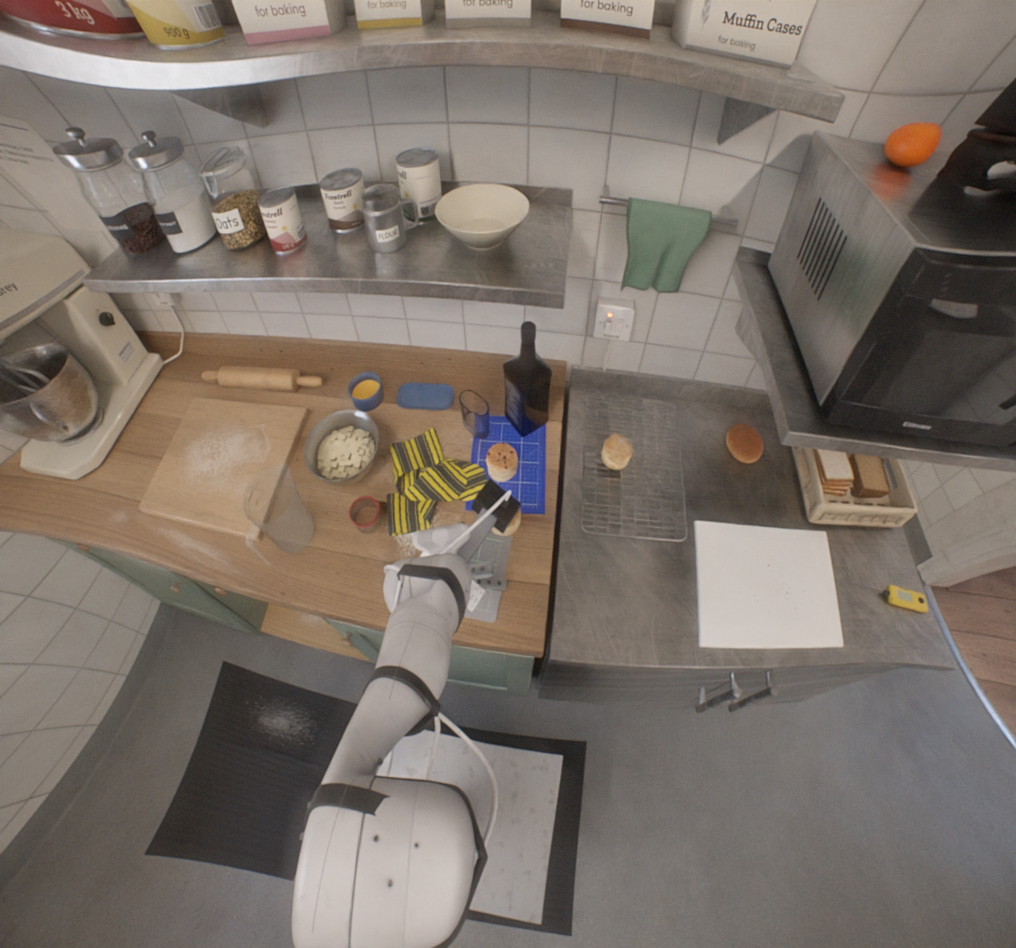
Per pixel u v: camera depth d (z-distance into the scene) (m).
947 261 0.401
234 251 0.780
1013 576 1.768
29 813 1.199
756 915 1.140
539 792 0.803
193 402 1.134
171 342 1.250
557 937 1.113
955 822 1.280
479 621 0.864
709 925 1.127
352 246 0.767
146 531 0.931
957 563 1.593
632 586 0.905
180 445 1.050
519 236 0.780
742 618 0.846
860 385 0.550
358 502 0.972
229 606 1.356
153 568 1.117
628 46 0.441
